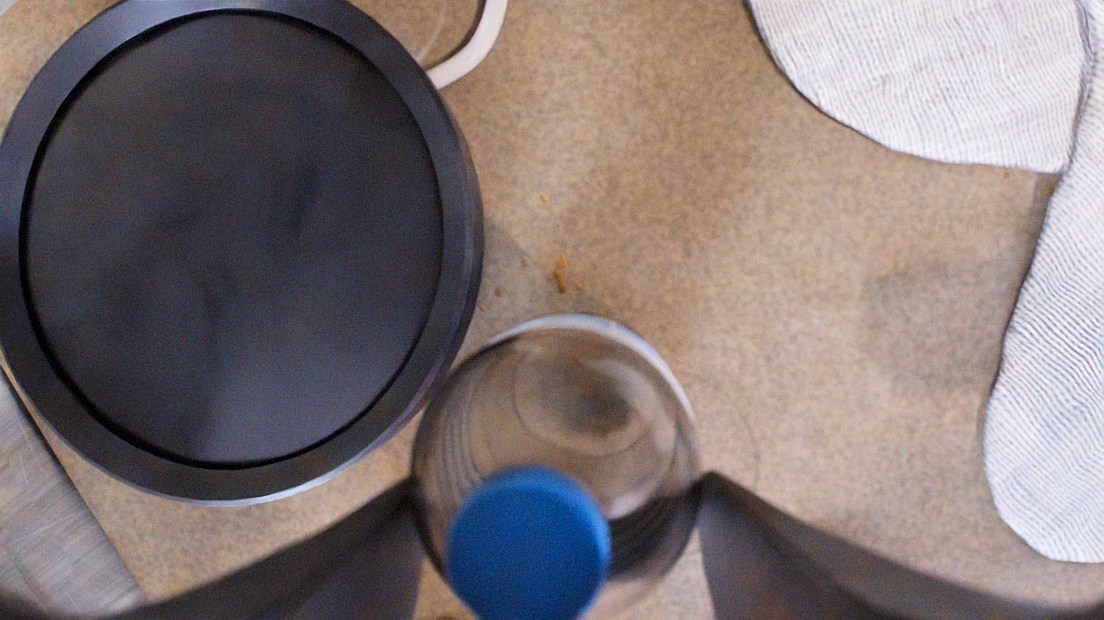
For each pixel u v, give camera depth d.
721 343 0.260
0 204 0.267
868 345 0.254
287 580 0.083
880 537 0.254
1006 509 0.244
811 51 0.248
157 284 0.264
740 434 0.259
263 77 0.260
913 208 0.253
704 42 0.261
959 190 0.251
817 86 0.248
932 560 0.252
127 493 0.282
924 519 0.252
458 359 0.269
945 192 0.252
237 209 0.261
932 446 0.252
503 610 0.086
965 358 0.251
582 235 0.265
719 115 0.260
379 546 0.109
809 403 0.256
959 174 0.252
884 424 0.254
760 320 0.258
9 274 0.268
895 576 0.080
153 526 0.281
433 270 0.255
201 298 0.262
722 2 0.260
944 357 0.252
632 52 0.263
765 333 0.258
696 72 0.261
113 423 0.267
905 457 0.253
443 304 0.250
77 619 0.064
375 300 0.256
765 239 0.258
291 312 0.259
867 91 0.246
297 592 0.080
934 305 0.252
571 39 0.265
